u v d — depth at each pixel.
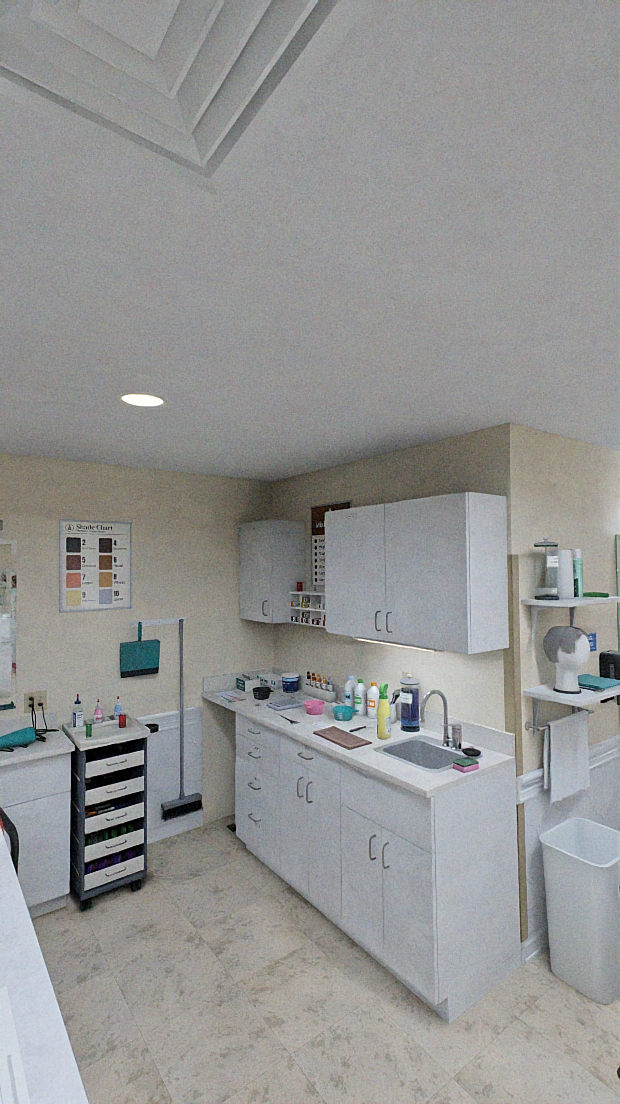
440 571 2.370
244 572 3.795
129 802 3.047
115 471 3.353
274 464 3.374
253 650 3.927
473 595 2.278
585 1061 1.941
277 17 0.643
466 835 2.180
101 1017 2.133
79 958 2.447
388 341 1.538
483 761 2.343
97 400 2.059
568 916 2.263
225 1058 1.952
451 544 2.322
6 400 2.058
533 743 2.490
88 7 0.619
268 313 1.362
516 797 2.397
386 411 2.235
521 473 2.480
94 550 3.263
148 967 2.383
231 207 0.964
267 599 3.544
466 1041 2.013
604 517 2.960
